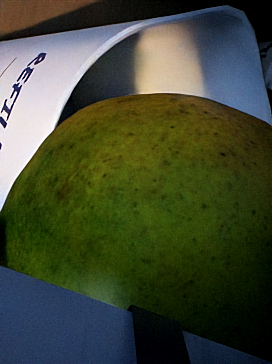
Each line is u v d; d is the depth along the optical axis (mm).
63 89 303
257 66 353
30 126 315
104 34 319
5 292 102
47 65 329
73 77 303
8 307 98
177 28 369
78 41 329
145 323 104
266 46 533
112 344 98
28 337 93
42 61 337
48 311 101
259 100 362
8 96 342
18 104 330
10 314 97
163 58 394
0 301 99
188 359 96
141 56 404
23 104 326
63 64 317
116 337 100
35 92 322
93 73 443
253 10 547
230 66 364
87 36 330
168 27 369
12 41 405
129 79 425
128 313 108
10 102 337
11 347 90
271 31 560
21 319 97
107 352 96
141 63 408
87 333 99
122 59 416
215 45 364
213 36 361
